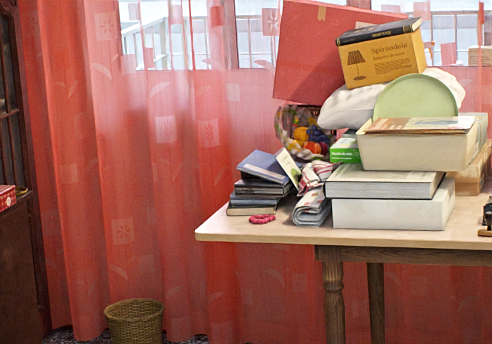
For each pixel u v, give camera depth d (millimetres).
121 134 4914
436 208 3773
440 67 4785
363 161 3921
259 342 4973
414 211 3793
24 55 4975
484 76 4422
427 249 3824
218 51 4747
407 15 4325
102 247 5176
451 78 4199
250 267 4908
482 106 4451
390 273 4763
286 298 4850
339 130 4605
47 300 5275
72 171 4988
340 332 3975
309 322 4829
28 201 5117
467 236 3721
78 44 4957
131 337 4754
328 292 3949
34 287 4684
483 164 4196
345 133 4207
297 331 4823
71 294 5122
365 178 3839
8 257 4499
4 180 4942
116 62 4846
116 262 5026
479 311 4707
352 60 4135
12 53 4978
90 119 5042
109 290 5227
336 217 3863
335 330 3970
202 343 5110
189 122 4904
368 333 4792
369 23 4311
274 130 4719
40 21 4859
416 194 3783
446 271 4648
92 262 5124
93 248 5129
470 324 4739
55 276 5220
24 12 4955
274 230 3891
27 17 4968
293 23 4386
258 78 4693
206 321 5086
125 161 4949
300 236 3827
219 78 4757
